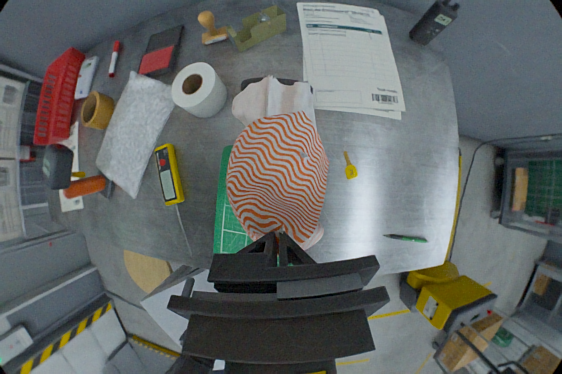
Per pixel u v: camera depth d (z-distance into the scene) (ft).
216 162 0.978
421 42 0.791
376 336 4.146
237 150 0.707
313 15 0.846
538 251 3.397
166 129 0.976
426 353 4.191
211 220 1.010
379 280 3.953
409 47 0.831
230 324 0.182
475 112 2.056
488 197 3.524
